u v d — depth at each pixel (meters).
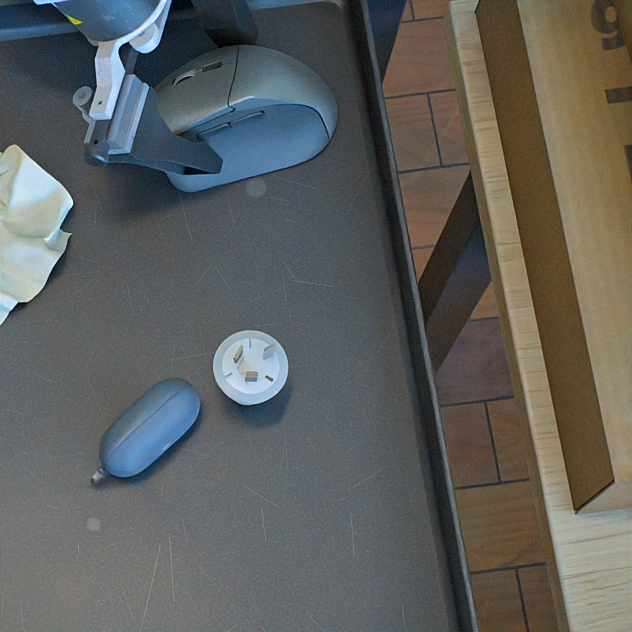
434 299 1.485
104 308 1.005
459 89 1.110
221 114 0.973
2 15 1.033
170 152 0.950
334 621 0.955
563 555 1.013
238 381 0.935
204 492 0.975
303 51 1.046
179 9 1.052
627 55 0.991
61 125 1.036
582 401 0.971
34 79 1.044
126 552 0.967
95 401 0.990
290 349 0.997
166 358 0.996
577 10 0.999
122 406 0.989
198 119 0.973
